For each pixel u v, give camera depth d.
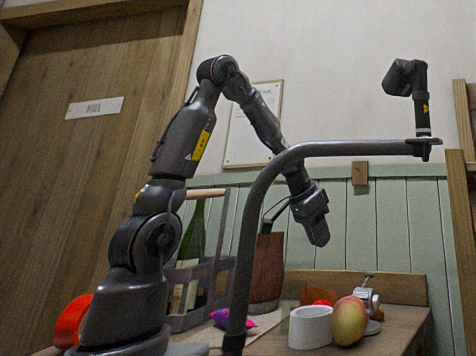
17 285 1.864
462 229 0.933
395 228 1.355
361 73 1.596
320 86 1.628
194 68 1.852
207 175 1.623
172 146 0.781
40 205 1.983
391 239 1.347
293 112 1.621
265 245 1.263
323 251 1.398
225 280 1.443
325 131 1.551
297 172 1.005
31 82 2.302
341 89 1.596
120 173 1.924
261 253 1.252
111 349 0.642
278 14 1.829
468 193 0.956
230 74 0.894
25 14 2.279
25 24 2.360
